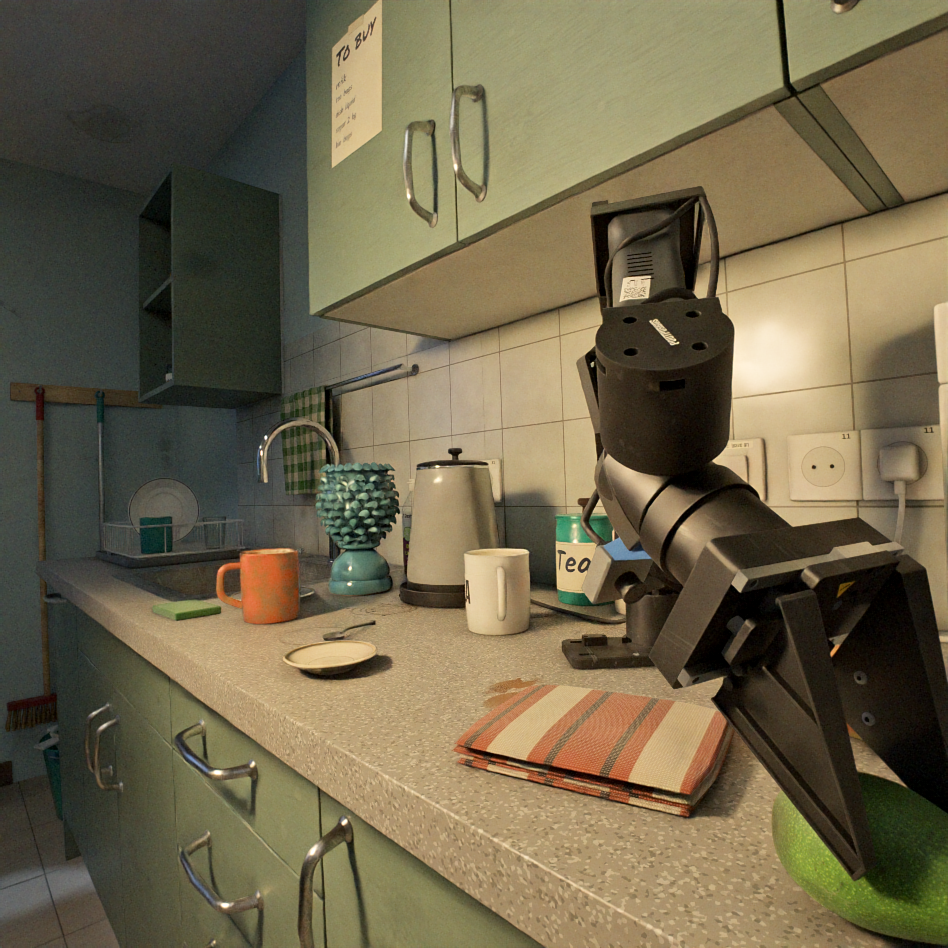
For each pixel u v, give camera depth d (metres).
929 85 0.455
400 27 0.839
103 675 1.206
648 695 0.492
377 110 0.881
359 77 0.919
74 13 1.579
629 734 0.370
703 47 0.508
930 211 0.647
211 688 0.599
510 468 1.136
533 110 0.654
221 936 0.715
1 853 1.749
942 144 0.541
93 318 2.460
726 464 0.810
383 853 0.443
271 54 1.792
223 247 1.738
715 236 0.429
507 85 0.683
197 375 1.677
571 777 0.343
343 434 1.588
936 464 0.641
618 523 0.332
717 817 0.307
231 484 2.206
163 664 0.727
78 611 1.410
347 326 1.569
